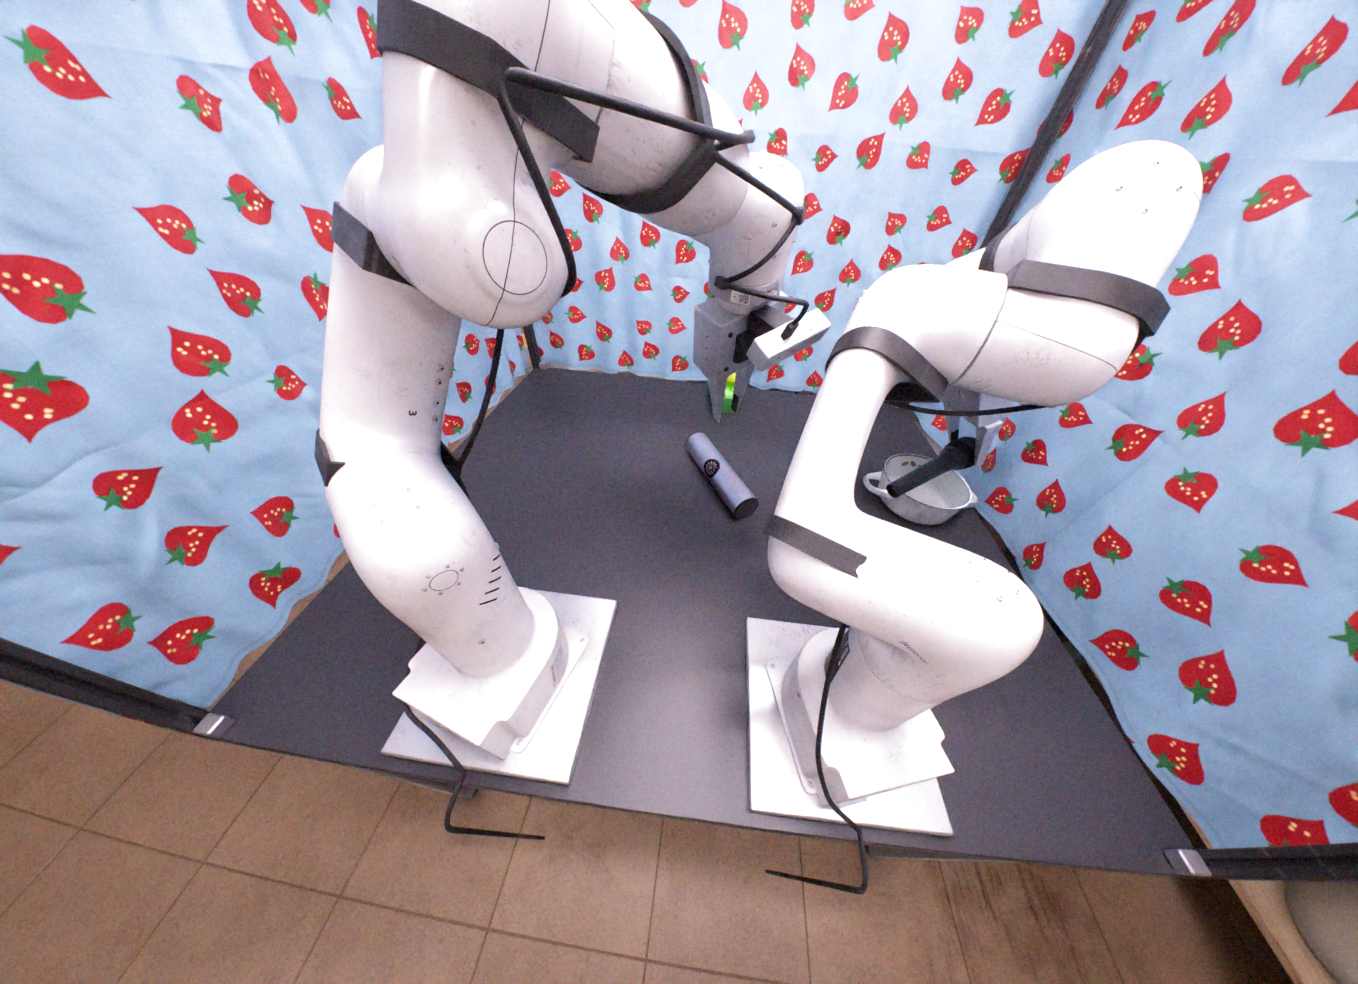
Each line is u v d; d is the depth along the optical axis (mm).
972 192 675
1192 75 421
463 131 137
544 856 779
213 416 362
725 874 779
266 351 396
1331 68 308
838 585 224
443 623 253
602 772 358
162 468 321
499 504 615
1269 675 312
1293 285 328
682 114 188
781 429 848
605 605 476
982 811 353
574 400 883
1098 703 435
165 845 734
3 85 221
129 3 268
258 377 390
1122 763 389
